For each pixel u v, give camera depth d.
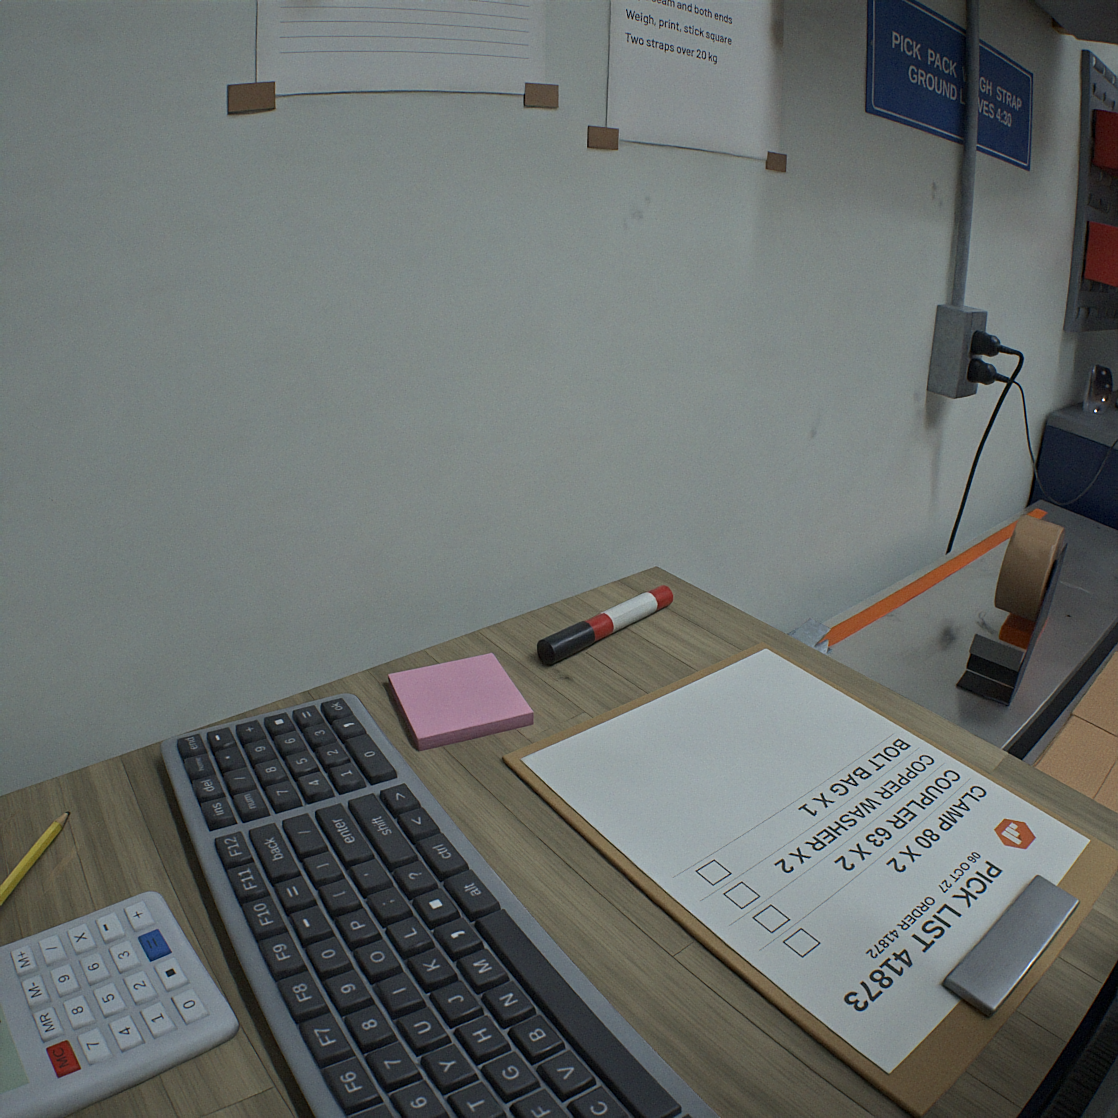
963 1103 0.269
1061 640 0.909
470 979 0.323
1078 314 1.365
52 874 0.369
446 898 0.364
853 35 0.698
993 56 0.878
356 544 0.579
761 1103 0.283
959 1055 0.289
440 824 0.419
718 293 0.714
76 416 0.418
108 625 0.476
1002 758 0.484
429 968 0.324
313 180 0.456
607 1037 0.297
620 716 0.524
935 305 0.971
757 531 0.882
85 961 0.304
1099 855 0.390
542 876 0.406
